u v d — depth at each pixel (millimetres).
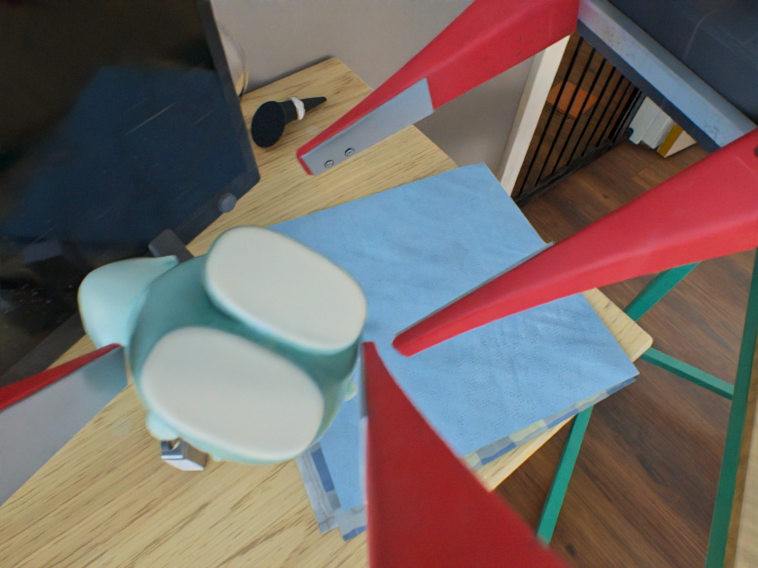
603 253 128
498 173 963
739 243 131
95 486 271
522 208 1428
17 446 93
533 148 1565
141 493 270
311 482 275
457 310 135
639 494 1017
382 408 90
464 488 63
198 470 277
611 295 1276
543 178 1411
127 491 271
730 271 1327
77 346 316
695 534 979
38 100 180
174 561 253
